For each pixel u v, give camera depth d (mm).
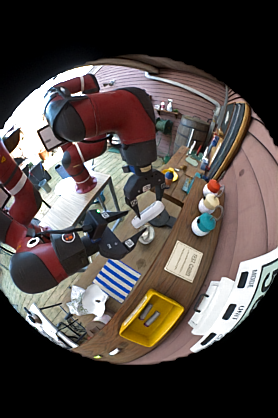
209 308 85
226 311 60
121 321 171
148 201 762
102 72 1058
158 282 225
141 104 133
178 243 271
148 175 264
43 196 2003
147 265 541
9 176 192
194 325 79
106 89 1602
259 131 109
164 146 2328
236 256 157
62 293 1051
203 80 561
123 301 438
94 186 801
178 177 954
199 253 252
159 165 2401
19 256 103
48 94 94
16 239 161
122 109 127
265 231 102
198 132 1210
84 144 484
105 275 511
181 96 1161
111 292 462
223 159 435
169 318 156
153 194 795
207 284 199
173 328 151
